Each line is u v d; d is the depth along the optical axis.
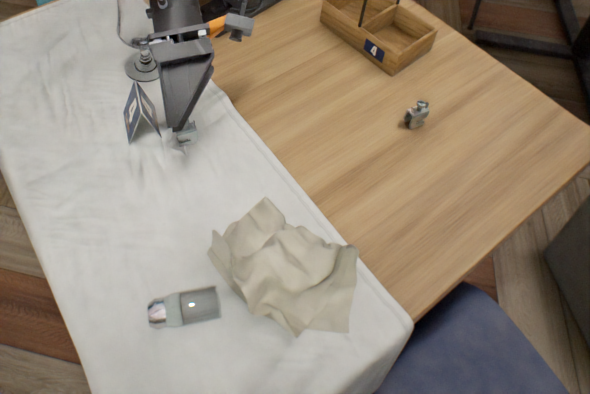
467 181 0.772
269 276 0.605
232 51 0.947
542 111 0.869
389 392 0.829
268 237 0.688
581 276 1.305
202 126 0.827
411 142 0.818
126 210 0.724
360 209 0.735
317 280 0.624
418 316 0.641
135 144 0.800
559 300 1.378
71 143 0.798
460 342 0.876
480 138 0.827
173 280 0.659
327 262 0.635
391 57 0.893
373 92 0.887
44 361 1.246
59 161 0.775
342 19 0.954
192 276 0.663
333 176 0.771
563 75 1.948
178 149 0.792
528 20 2.161
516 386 0.834
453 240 0.707
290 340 0.615
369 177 0.772
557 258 1.390
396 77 0.913
